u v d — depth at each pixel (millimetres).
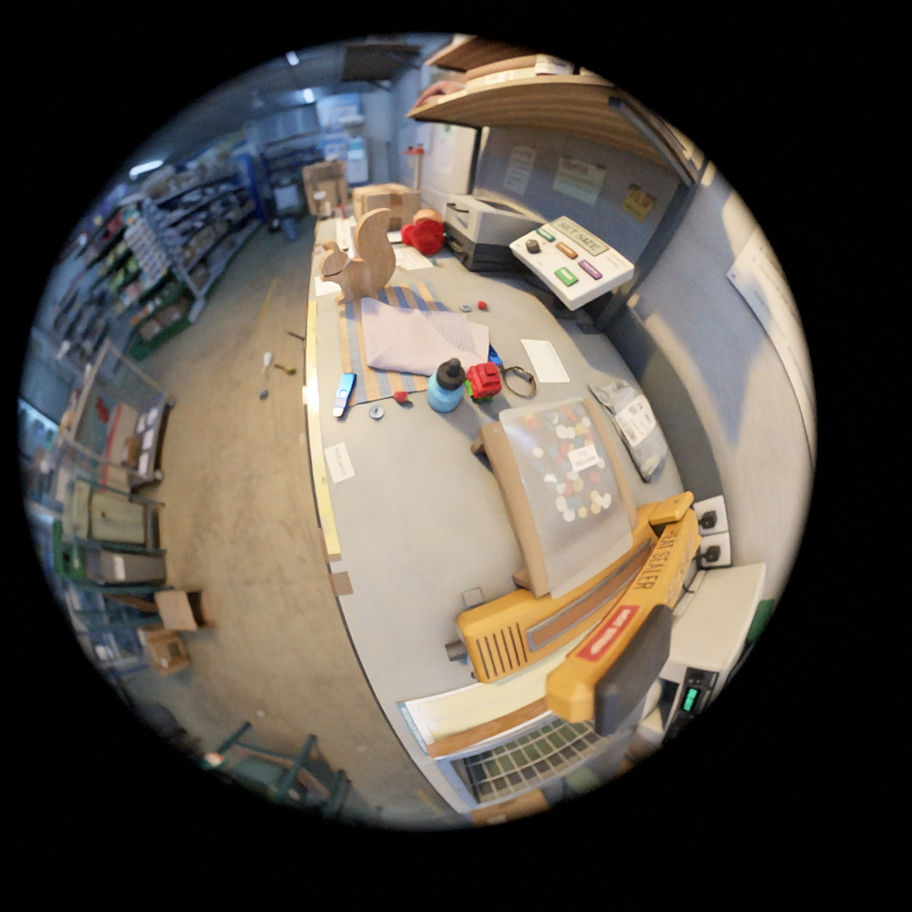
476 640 161
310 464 288
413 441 307
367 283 403
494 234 394
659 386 329
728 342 134
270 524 1001
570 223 298
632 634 73
